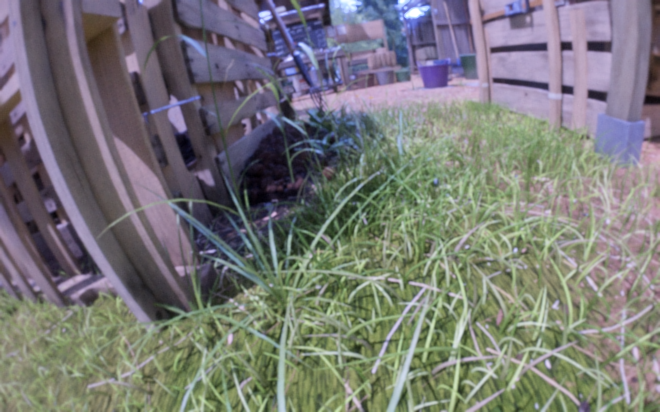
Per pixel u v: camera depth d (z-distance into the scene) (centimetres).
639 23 30.1
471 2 109.5
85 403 20.6
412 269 36.7
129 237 31.9
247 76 100.3
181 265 47.5
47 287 39.3
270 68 141.5
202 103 69.1
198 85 67.7
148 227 31.6
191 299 38.0
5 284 41.9
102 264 29.6
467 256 35.8
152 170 38.2
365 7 2122.1
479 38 118.0
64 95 21.9
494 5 101.3
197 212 66.5
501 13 98.6
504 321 25.3
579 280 27.1
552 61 71.7
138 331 35.8
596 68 57.7
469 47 416.0
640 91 40.2
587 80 63.9
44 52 18.1
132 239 32.0
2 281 41.4
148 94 49.8
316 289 40.3
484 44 122.9
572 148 54.0
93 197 28.2
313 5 677.5
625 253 26.5
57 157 22.2
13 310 42.3
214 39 83.5
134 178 38.8
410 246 42.5
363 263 41.8
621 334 17.3
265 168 82.3
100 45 27.8
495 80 139.9
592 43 64.7
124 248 32.8
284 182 77.7
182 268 46.6
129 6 39.9
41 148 21.1
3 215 30.0
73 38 18.7
